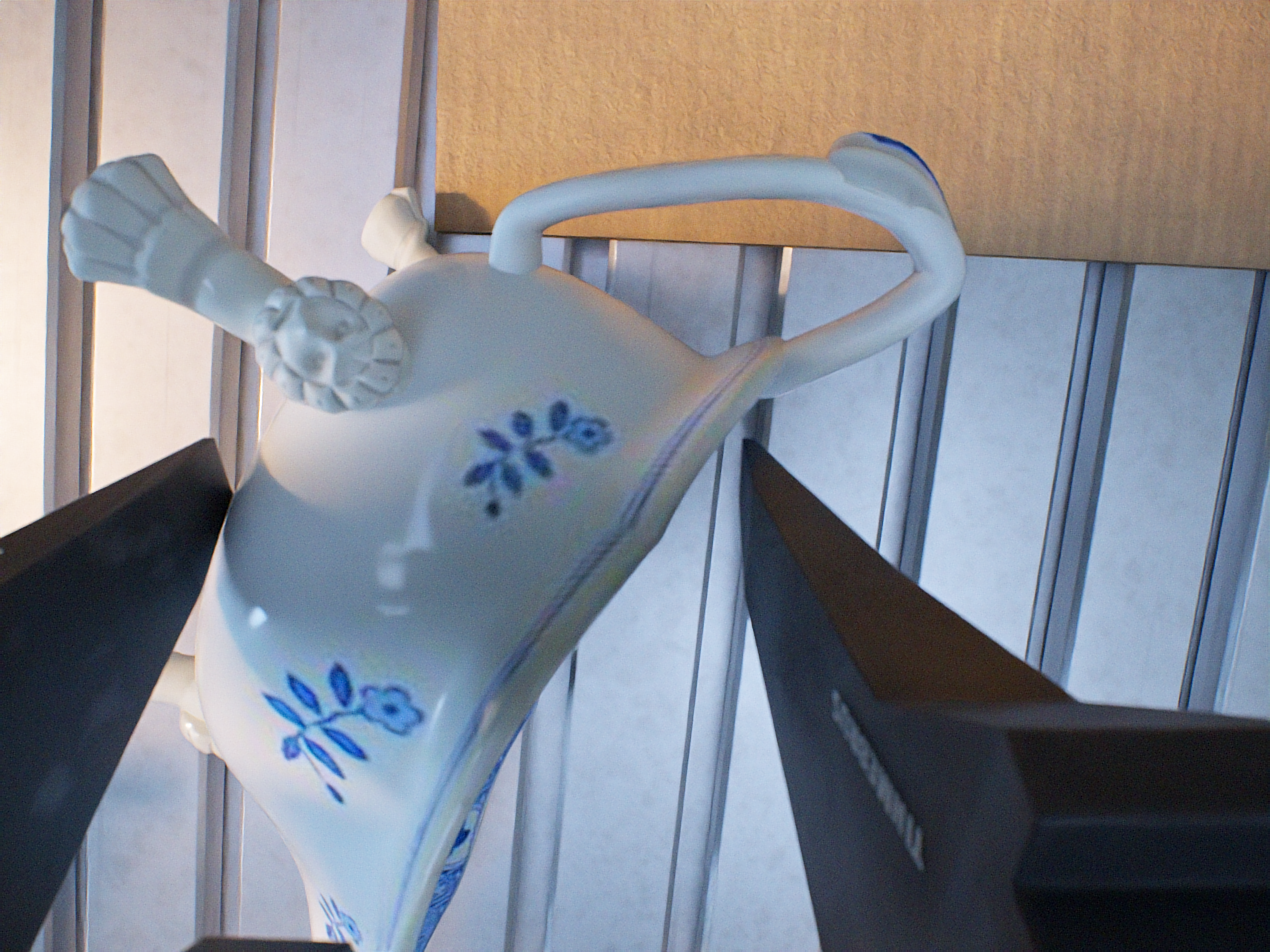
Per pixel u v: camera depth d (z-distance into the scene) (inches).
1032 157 7.26
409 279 5.11
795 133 7.25
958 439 7.72
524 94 7.22
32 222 7.53
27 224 7.54
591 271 8.02
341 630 4.58
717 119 7.24
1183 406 7.67
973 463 7.75
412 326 4.76
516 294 5.02
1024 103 7.21
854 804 3.15
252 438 8.23
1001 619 7.92
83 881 8.81
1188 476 7.75
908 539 8.13
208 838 8.36
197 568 4.75
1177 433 7.70
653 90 7.21
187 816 8.21
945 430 7.71
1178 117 7.21
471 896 8.29
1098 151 7.25
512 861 8.25
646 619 7.94
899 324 4.96
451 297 4.91
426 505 4.48
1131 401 7.67
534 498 4.53
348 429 4.56
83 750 4.02
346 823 5.24
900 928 2.78
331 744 4.89
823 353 5.06
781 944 8.33
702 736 8.57
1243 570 7.89
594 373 4.84
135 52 7.35
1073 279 7.54
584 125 7.25
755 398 4.74
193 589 4.72
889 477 7.82
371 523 4.49
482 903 8.30
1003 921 2.00
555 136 7.26
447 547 4.49
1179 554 7.84
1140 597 7.89
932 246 4.85
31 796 3.74
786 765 4.10
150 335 7.65
